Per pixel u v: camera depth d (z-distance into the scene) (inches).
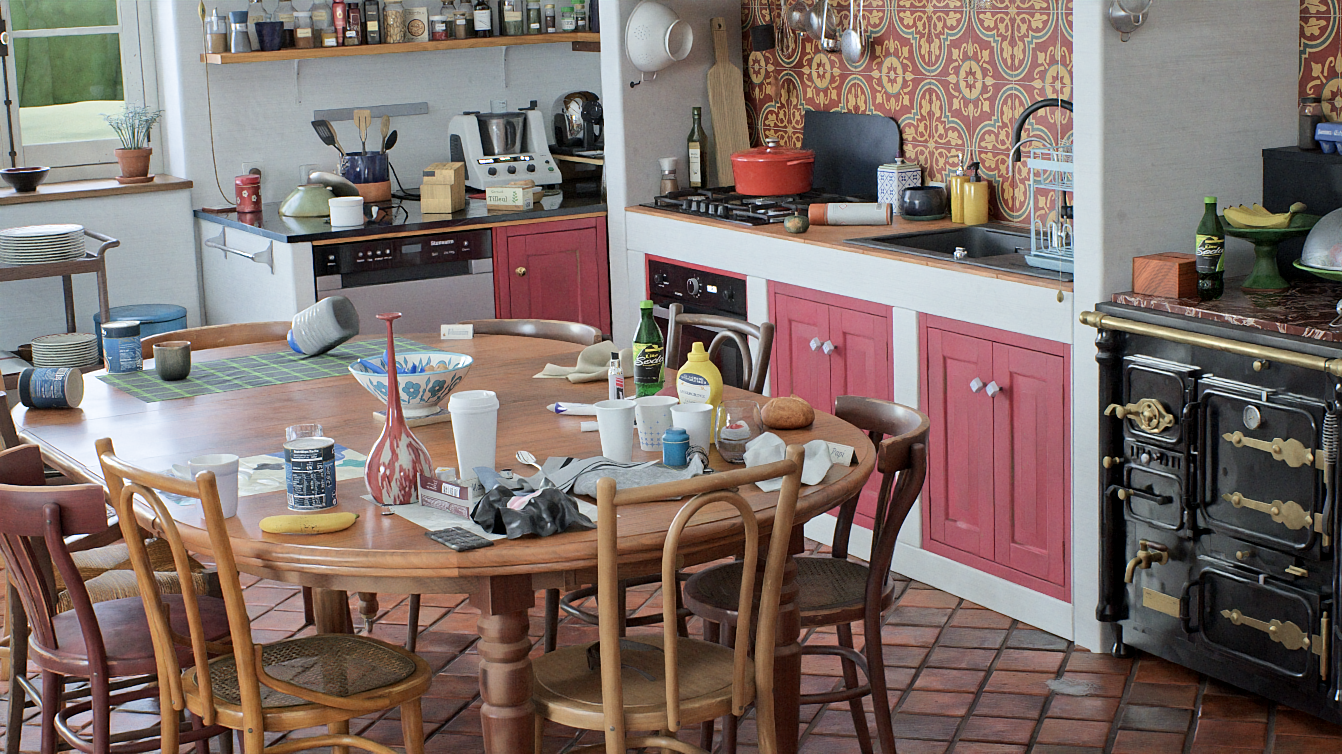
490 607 146.57
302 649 163.41
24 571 163.06
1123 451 206.05
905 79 269.96
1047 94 246.88
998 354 221.61
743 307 263.52
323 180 293.45
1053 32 244.64
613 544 142.10
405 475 154.57
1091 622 213.53
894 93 272.33
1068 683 204.71
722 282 267.10
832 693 171.21
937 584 235.34
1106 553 208.18
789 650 159.29
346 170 301.66
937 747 190.08
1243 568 193.45
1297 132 214.84
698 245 270.72
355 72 310.83
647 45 281.74
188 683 156.76
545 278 288.31
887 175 267.67
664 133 291.00
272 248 276.30
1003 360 221.02
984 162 258.38
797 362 254.98
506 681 147.98
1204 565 196.91
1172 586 202.45
